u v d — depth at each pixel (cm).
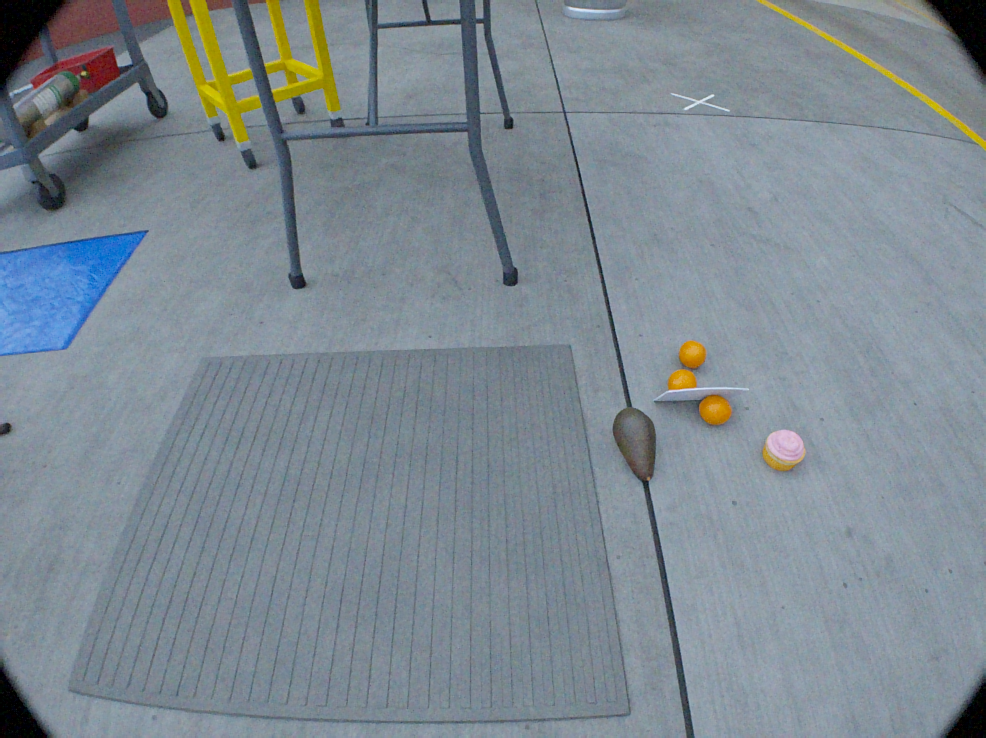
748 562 67.3
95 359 98.1
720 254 116.3
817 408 84.9
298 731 54.8
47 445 83.2
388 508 73.8
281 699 56.5
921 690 53.7
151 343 100.8
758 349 95.0
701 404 82.1
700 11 311.2
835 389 87.7
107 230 134.6
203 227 131.8
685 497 74.5
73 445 83.2
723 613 62.9
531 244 120.6
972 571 63.3
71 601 64.3
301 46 265.0
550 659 59.5
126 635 60.9
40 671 56.9
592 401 87.4
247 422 85.4
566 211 130.5
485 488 75.7
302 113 187.7
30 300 113.5
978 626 57.7
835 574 65.3
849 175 145.4
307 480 77.3
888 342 95.6
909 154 159.0
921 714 51.6
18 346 101.8
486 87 199.3
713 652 59.7
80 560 68.6
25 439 84.2
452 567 67.7
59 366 97.1
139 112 207.5
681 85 199.7
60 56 363.2
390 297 108.3
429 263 116.4
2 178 175.1
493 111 180.3
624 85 199.0
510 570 67.3
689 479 76.5
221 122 187.5
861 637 59.3
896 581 63.8
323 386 90.4
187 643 60.7
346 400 88.1
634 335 98.4
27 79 325.0
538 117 175.3
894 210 131.4
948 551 65.9
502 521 72.0
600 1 276.7
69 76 148.2
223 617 63.1
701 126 169.1
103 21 387.6
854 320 100.1
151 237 130.0
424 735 54.7
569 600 64.4
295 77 177.6
